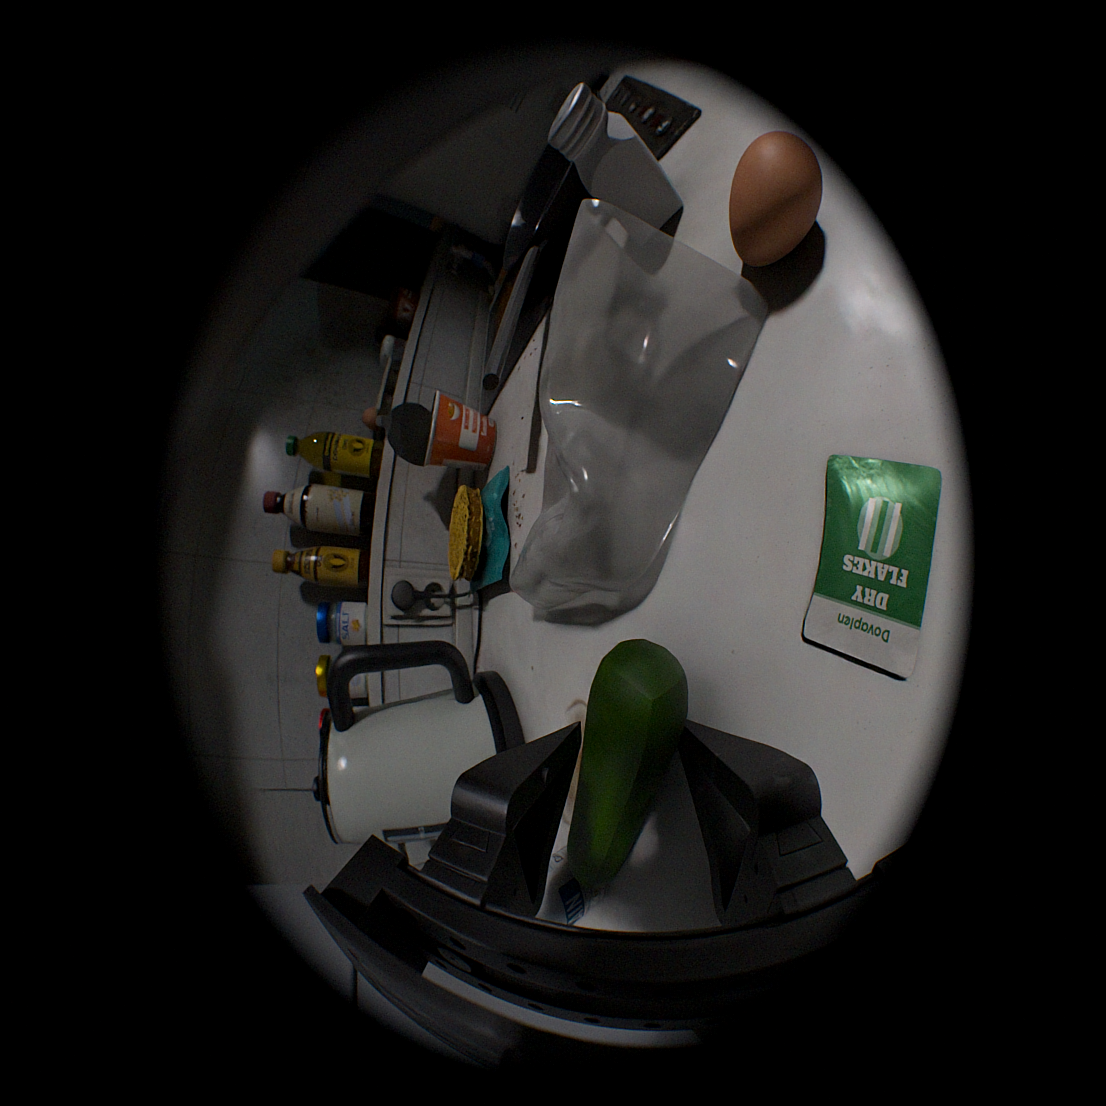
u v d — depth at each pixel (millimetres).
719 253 101
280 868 201
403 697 345
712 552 113
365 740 189
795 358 77
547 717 222
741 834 60
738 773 53
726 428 107
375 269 497
